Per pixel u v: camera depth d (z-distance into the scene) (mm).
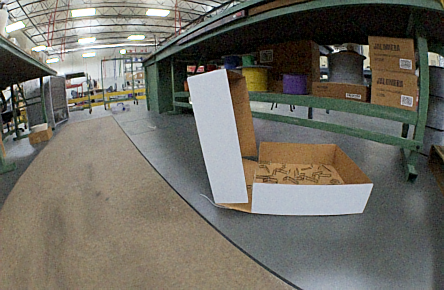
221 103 412
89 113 3356
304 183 602
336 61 901
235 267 299
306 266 278
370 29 844
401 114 512
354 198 386
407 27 505
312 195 416
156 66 2255
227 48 2134
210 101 417
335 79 943
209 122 432
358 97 782
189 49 2070
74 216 395
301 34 1350
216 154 450
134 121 1962
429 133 580
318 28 1116
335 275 233
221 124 426
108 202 499
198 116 435
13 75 922
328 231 363
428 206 279
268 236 385
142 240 363
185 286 251
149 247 344
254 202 465
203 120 435
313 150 723
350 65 837
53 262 207
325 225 387
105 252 300
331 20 898
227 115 416
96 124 1913
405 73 463
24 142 1212
